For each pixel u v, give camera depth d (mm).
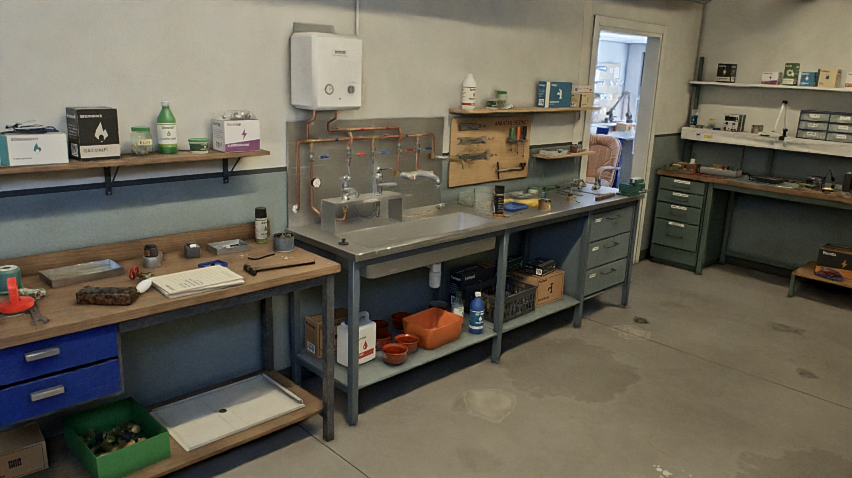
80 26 2500
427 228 3729
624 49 12244
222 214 3087
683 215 5918
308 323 3478
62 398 2162
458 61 3977
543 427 3254
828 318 4922
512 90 4393
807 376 3930
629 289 5416
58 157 2400
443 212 3873
